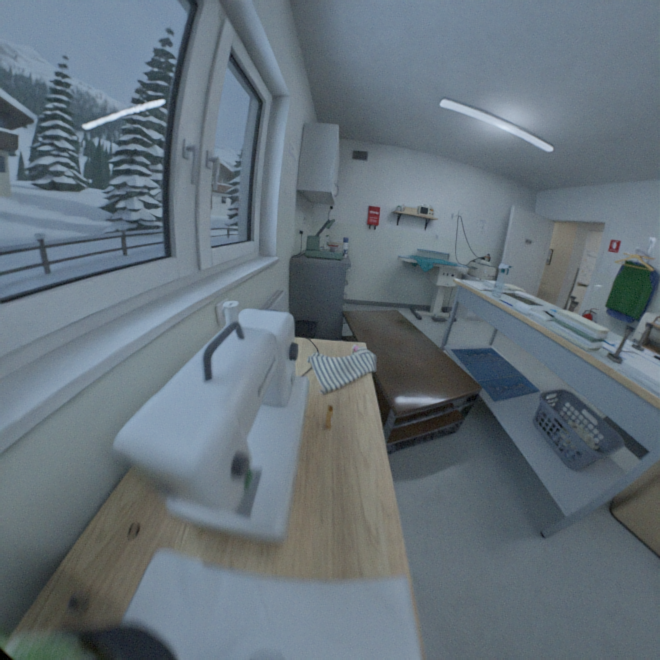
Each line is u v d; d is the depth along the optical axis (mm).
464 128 1700
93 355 214
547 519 475
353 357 687
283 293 1303
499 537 471
